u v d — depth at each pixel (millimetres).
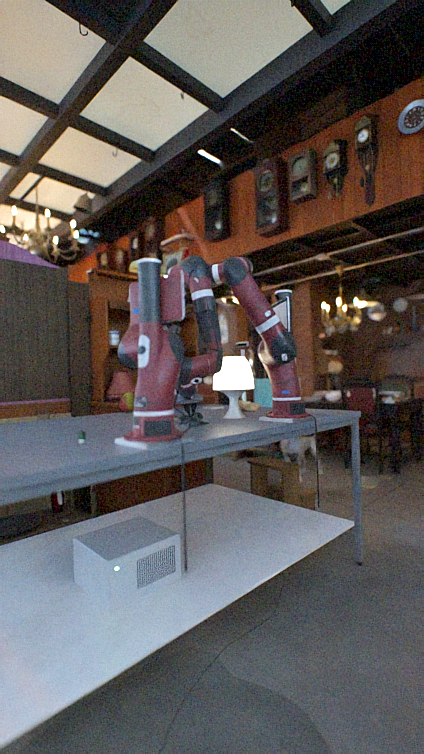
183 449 1190
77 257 11548
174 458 1235
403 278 5893
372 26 2309
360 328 6716
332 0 2344
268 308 1579
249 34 2560
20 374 2679
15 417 2639
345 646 1493
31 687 1058
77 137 3583
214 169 7288
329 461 4640
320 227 3462
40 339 2782
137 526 1707
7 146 3689
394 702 1234
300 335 5987
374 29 2330
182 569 1685
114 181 4383
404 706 1218
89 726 1182
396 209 3373
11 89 2886
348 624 1623
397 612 1694
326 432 5758
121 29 2432
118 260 5786
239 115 3060
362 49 4814
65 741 1135
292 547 1865
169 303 1273
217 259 4411
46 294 2822
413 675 1341
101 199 4607
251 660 1435
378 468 4229
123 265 5700
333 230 3822
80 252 11398
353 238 4067
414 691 1274
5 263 2630
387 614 1682
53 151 3789
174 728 1166
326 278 5522
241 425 1674
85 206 4307
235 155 6897
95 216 4857
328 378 5782
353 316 6803
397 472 3948
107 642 1230
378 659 1420
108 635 1264
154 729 1165
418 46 4796
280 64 2723
